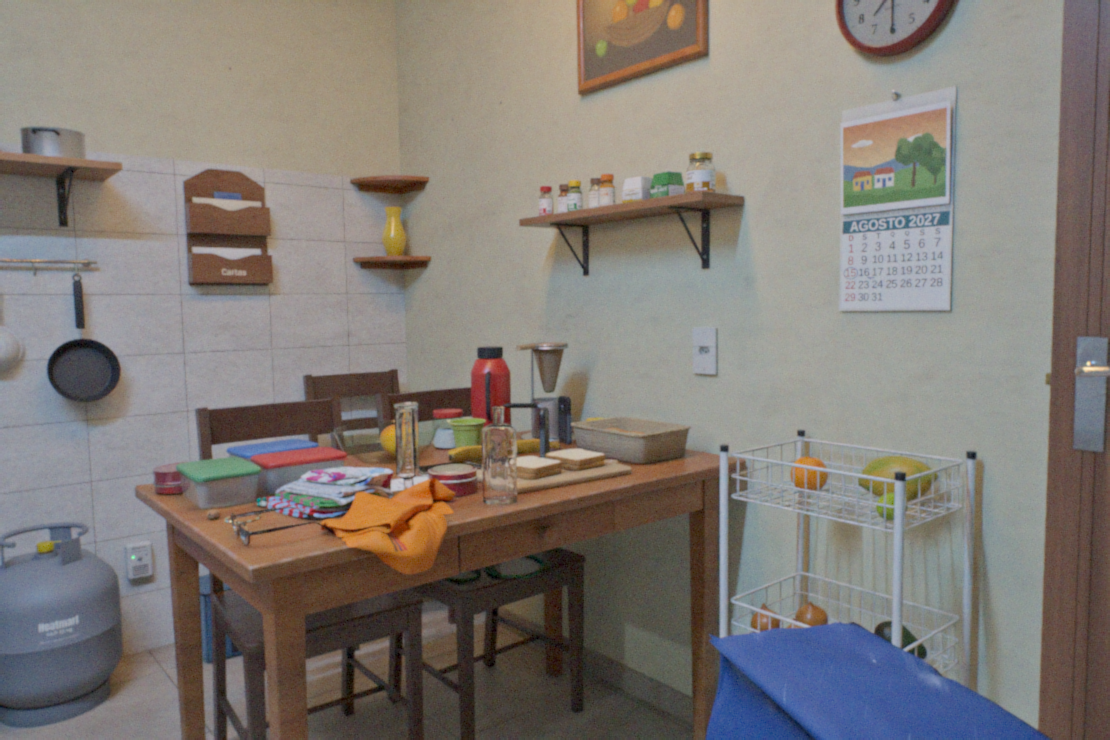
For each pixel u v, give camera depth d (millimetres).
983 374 1535
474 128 2793
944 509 1610
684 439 1980
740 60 1918
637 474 1795
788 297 1858
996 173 1494
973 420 1555
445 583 2009
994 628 1550
